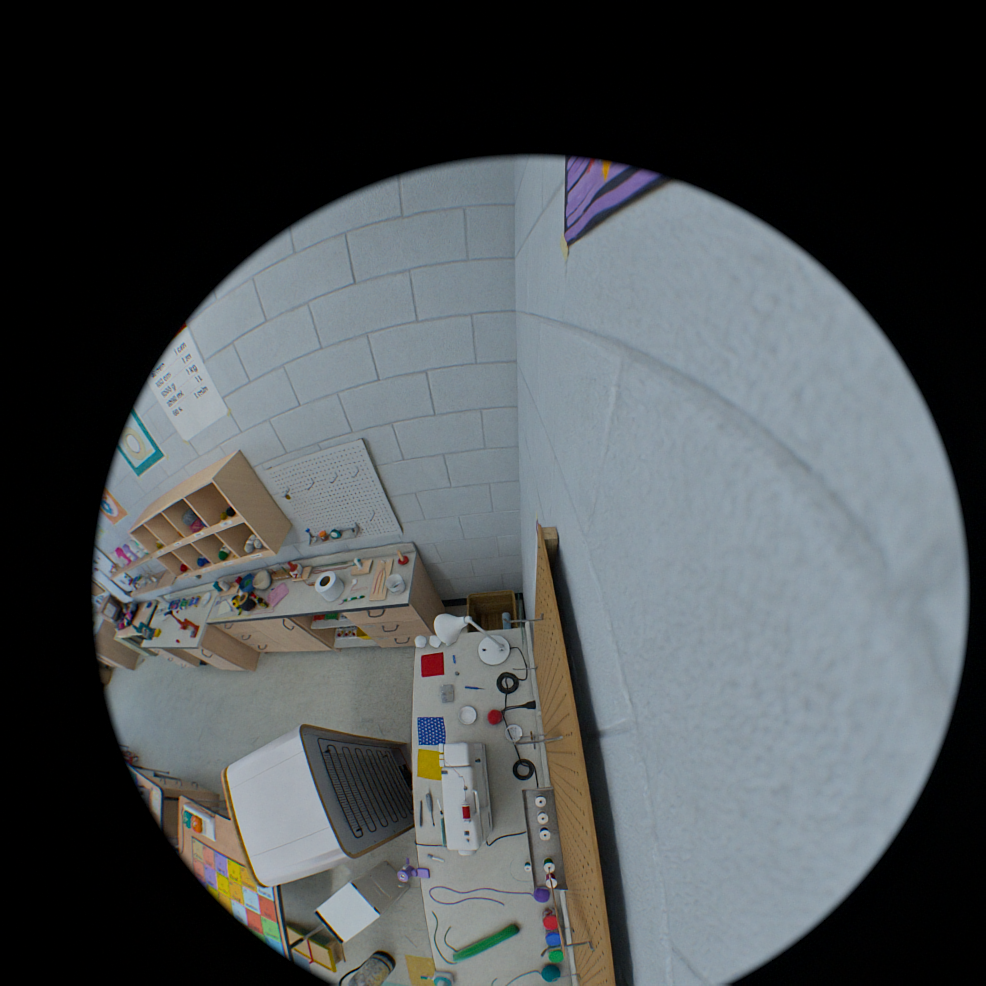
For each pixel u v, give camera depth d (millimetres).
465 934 594
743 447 75
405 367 790
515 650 1323
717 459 89
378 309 576
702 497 104
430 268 498
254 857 427
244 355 500
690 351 83
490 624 2207
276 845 483
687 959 70
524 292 452
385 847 1253
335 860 516
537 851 554
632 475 168
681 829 118
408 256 443
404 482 1249
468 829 676
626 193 52
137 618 1257
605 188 60
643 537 167
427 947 845
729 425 80
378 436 1012
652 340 105
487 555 1821
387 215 297
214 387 526
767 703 74
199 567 1100
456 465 1222
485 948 541
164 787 665
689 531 118
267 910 490
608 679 261
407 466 1176
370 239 352
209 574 1415
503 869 781
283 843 495
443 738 1085
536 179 146
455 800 727
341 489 1163
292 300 426
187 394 468
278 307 422
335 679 1902
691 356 83
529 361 539
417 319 647
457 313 656
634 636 195
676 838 122
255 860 421
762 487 70
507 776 1006
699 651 118
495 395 959
